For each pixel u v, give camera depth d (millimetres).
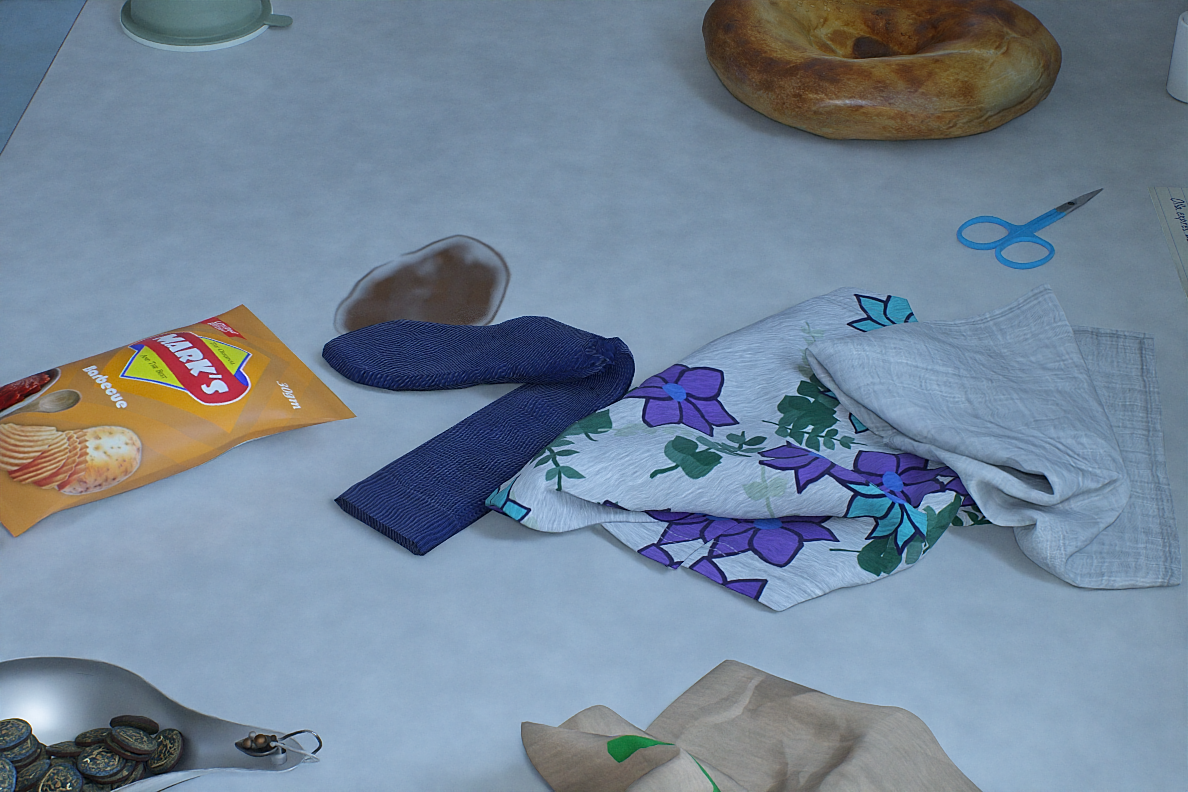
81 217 1286
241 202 1304
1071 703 973
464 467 1087
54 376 1076
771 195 1324
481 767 933
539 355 1131
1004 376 1147
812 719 938
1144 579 1032
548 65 1454
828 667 989
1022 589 1035
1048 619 1018
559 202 1312
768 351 1157
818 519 1063
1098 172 1356
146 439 1050
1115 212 1317
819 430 1111
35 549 1042
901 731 915
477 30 1493
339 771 930
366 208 1301
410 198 1312
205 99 1406
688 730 945
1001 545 1061
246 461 1101
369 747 941
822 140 1380
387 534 1055
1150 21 1529
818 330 1184
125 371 1076
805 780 902
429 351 1167
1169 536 1067
